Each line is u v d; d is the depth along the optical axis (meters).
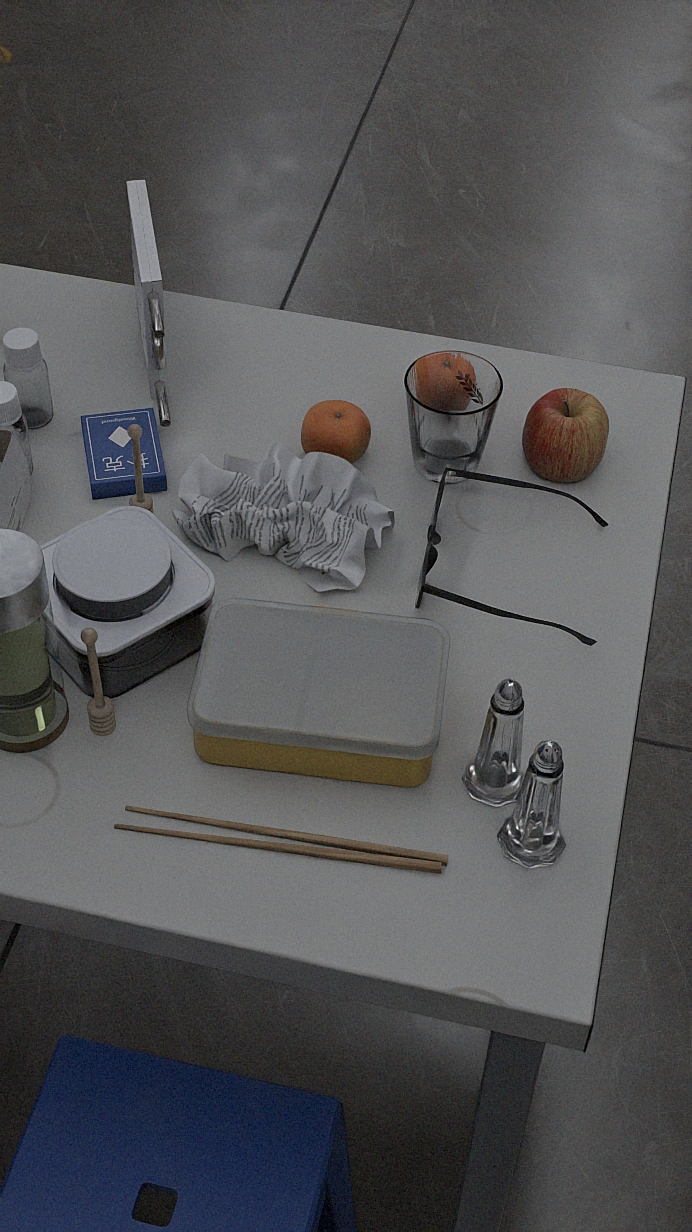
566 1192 1.761
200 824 1.185
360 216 2.988
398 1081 1.844
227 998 1.909
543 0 3.556
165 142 3.141
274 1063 1.855
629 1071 1.858
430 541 1.319
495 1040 1.181
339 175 3.077
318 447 1.422
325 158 3.116
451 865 1.166
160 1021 1.887
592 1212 1.747
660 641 2.302
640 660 1.301
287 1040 1.875
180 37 3.413
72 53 3.359
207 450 1.457
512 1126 1.275
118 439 1.436
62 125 3.173
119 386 1.514
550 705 1.268
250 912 1.136
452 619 1.326
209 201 3.010
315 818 1.191
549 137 3.183
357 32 3.444
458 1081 1.845
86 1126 1.331
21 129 3.161
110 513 1.314
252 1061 1.856
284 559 1.362
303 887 1.151
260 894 1.146
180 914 1.134
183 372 1.530
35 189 3.024
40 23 3.439
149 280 1.407
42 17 3.457
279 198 3.022
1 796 1.198
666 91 3.310
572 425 1.395
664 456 1.465
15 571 1.111
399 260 2.899
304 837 1.173
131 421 1.453
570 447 1.399
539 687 1.280
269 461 1.400
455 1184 1.765
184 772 1.216
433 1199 1.753
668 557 2.414
